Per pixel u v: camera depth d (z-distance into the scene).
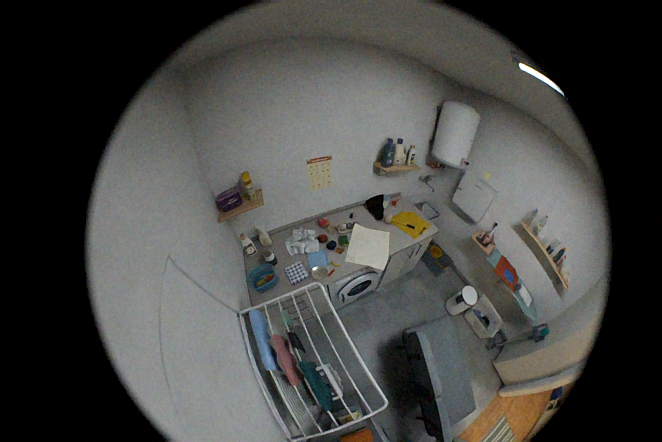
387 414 1.114
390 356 1.569
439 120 1.166
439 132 1.223
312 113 0.847
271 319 1.259
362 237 1.450
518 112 0.534
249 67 0.389
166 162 0.310
